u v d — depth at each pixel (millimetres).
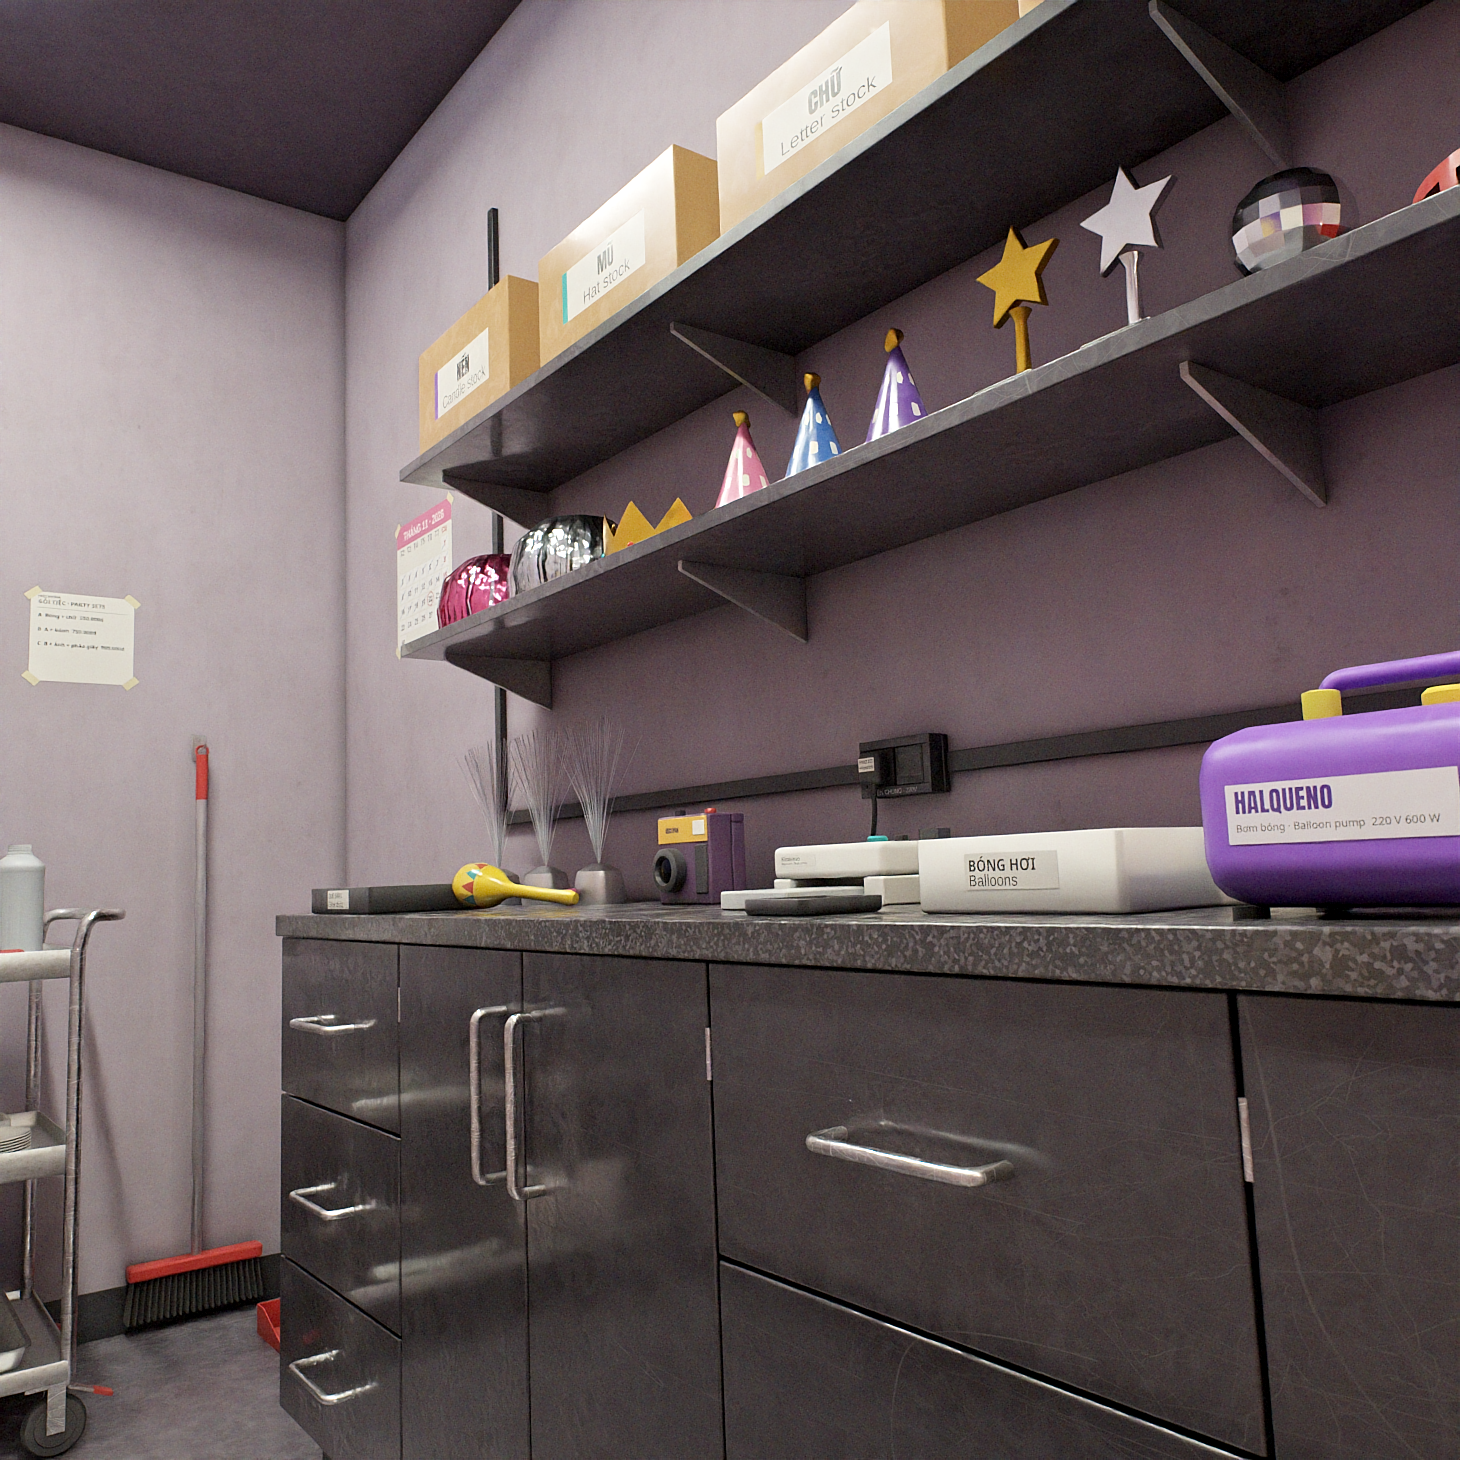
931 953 853
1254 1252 673
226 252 3066
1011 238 1240
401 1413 1565
